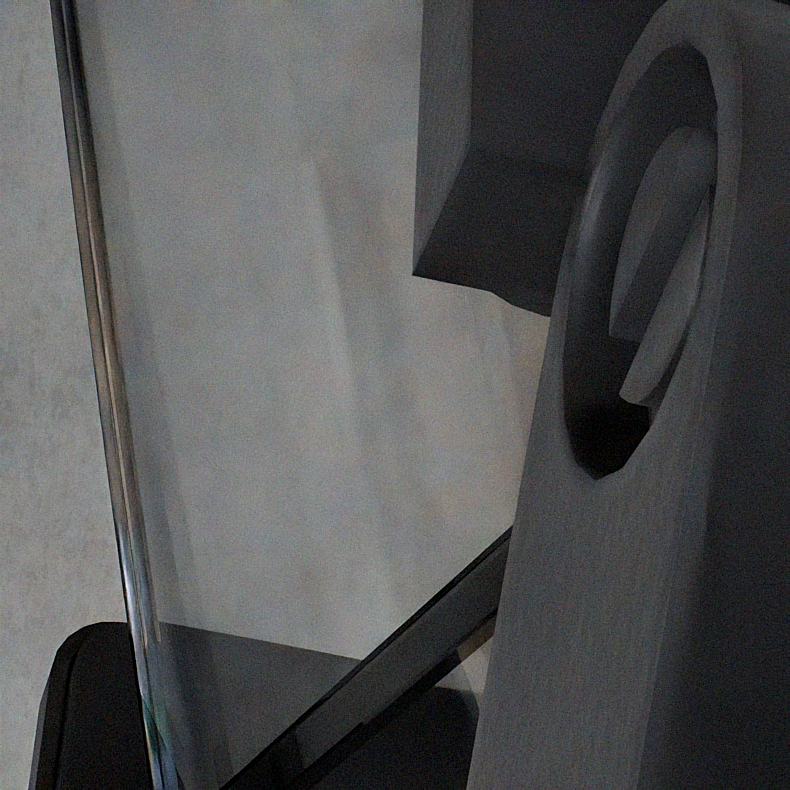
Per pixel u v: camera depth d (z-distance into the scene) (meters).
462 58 0.057
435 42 0.061
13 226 0.421
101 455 0.443
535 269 0.058
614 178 0.053
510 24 0.057
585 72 0.057
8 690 0.416
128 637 0.141
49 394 0.429
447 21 0.060
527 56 0.057
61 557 0.431
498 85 0.056
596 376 0.052
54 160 0.432
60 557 0.431
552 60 0.057
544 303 0.061
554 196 0.056
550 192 0.055
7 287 0.419
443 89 0.059
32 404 0.425
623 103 0.052
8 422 0.418
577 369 0.052
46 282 0.429
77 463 0.436
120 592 0.448
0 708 0.414
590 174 0.053
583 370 0.052
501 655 0.052
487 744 0.051
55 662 0.140
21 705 0.419
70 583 0.434
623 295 0.050
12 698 0.417
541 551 0.050
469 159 0.054
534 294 0.058
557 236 0.057
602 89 0.057
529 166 0.055
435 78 0.060
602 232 0.053
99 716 0.137
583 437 0.050
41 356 0.427
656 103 0.051
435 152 0.058
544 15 0.058
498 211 0.056
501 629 0.052
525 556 0.052
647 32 0.051
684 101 0.052
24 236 0.423
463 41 0.057
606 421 0.051
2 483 0.416
